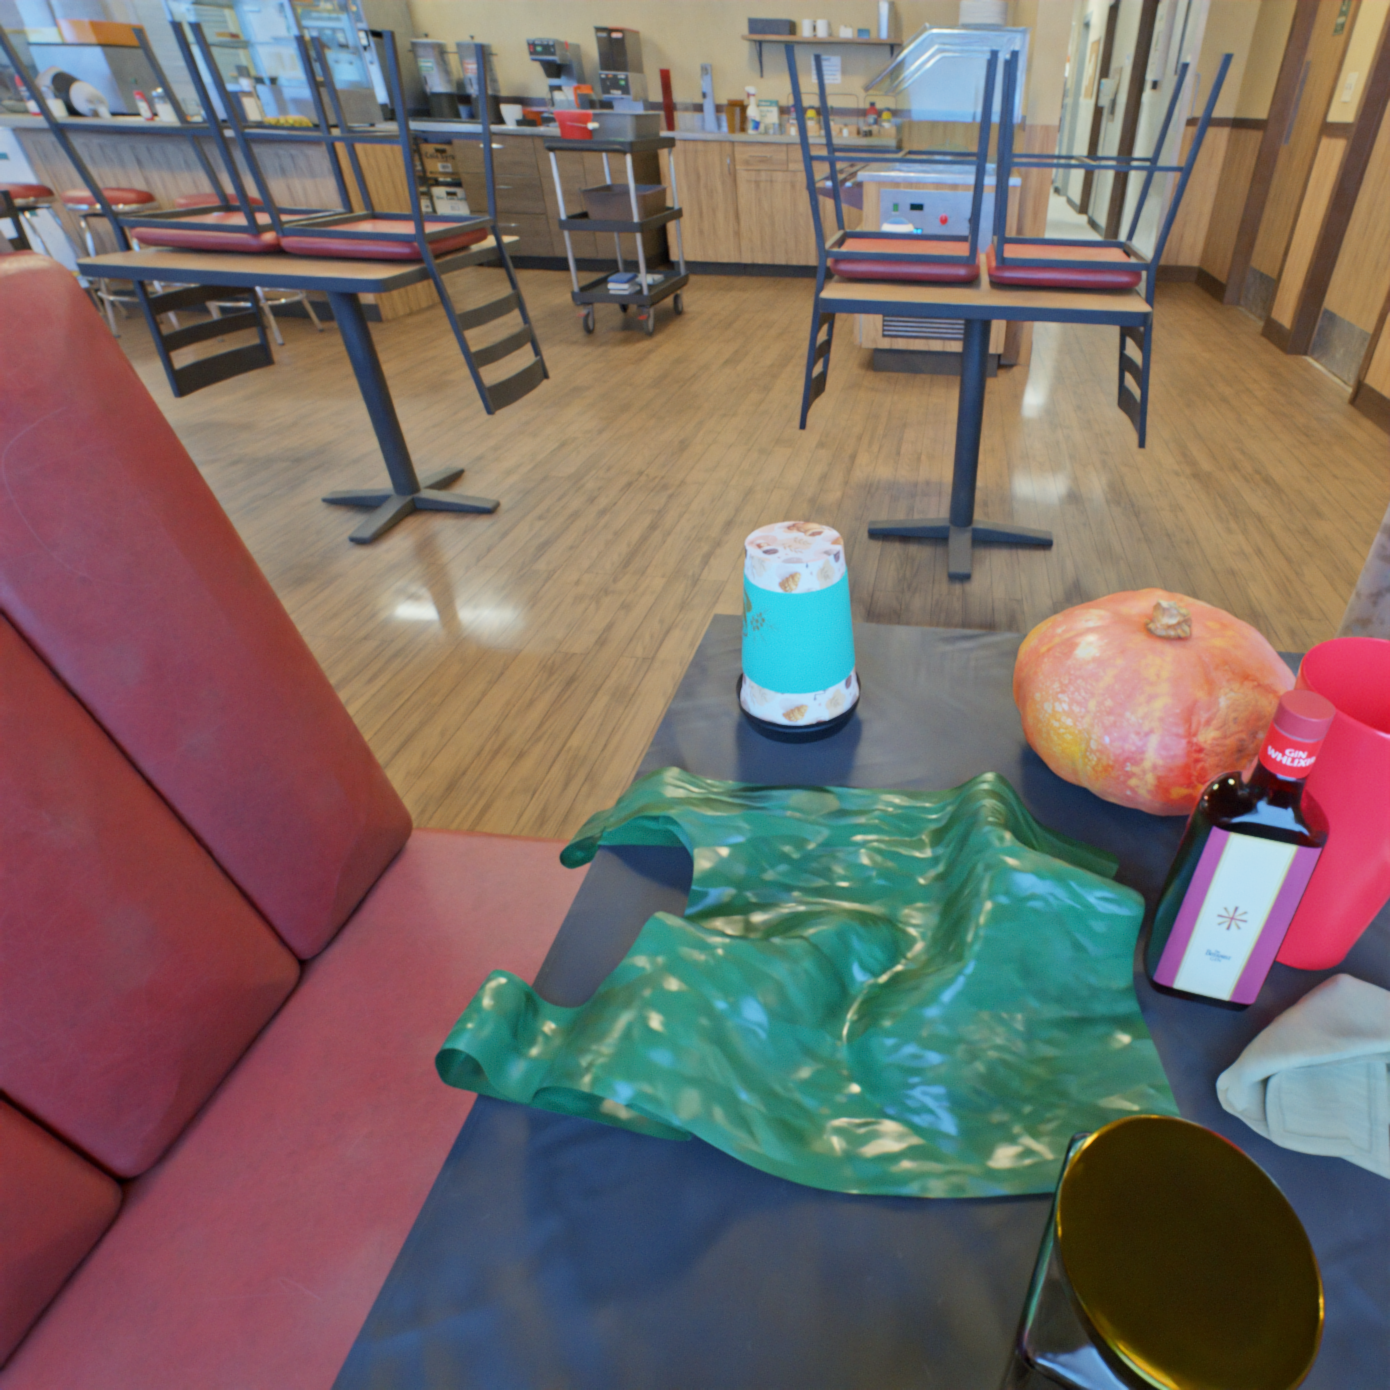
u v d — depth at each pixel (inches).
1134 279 76.34
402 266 80.99
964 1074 14.40
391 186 187.98
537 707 71.75
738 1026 14.00
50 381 21.77
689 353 171.40
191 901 24.94
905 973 16.27
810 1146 13.63
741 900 17.85
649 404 142.49
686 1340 11.62
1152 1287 9.24
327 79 85.86
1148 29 296.44
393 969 29.57
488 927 31.10
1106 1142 10.49
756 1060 14.02
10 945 20.51
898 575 93.09
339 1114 25.33
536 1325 11.73
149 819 24.07
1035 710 19.93
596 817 20.53
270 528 99.47
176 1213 23.33
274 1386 20.14
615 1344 11.57
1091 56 404.07
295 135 75.55
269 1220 23.01
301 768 28.83
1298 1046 14.55
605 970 16.45
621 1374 11.31
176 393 91.49
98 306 191.87
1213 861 13.89
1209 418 143.65
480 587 88.80
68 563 22.11
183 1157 24.70
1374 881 14.90
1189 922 14.80
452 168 237.75
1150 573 95.07
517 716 70.66
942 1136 13.87
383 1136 24.79
